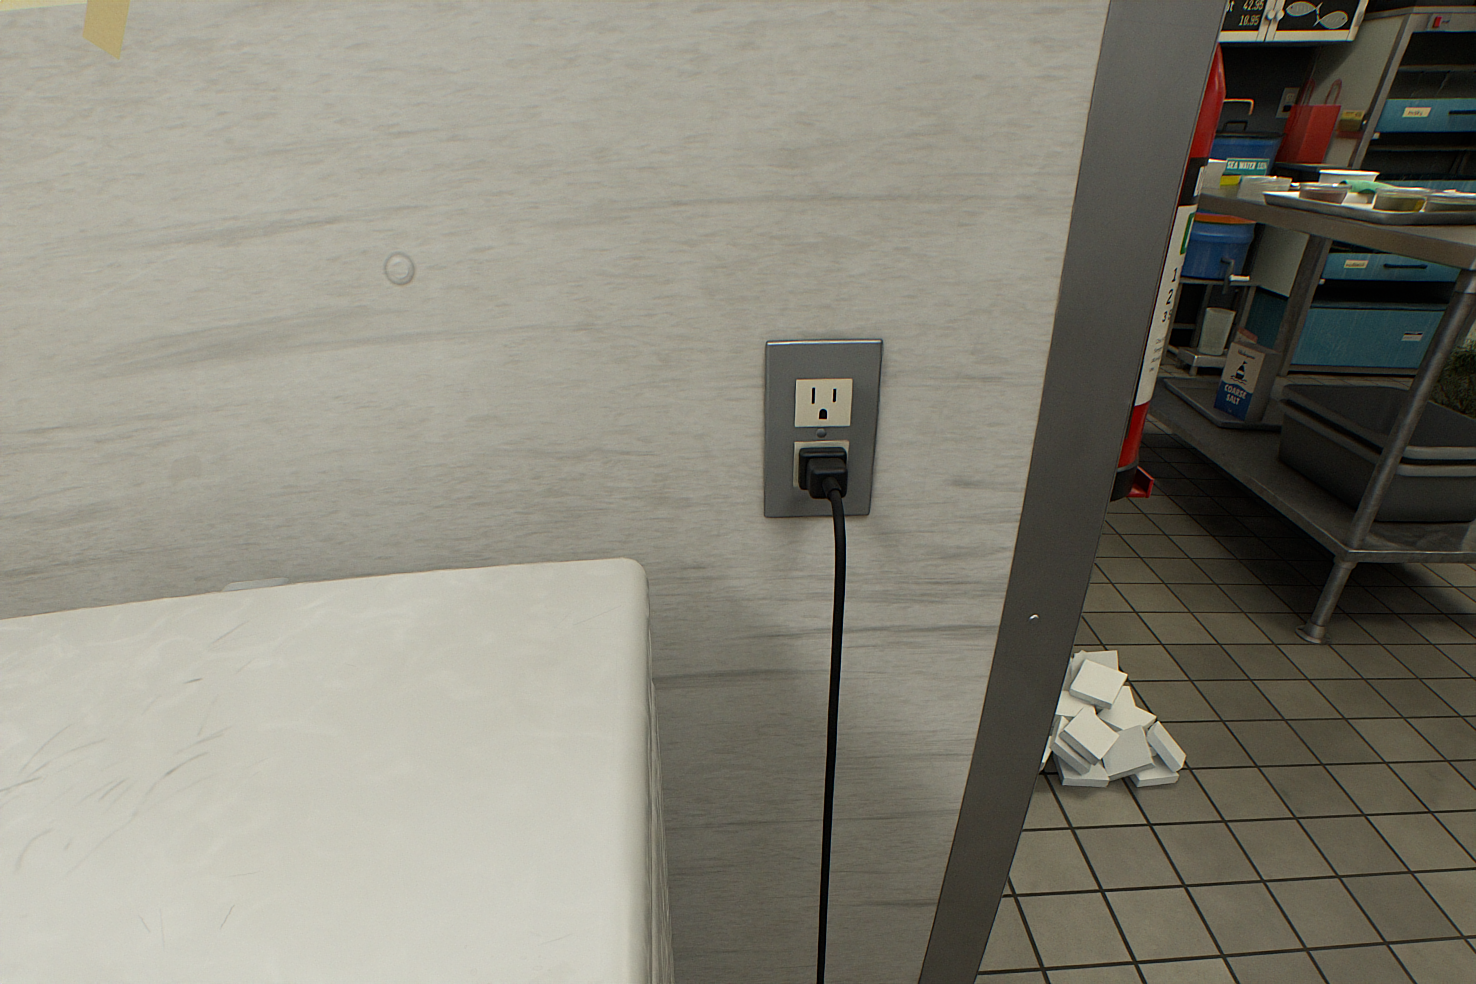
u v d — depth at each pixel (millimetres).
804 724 686
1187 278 3615
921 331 488
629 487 557
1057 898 1419
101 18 373
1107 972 1302
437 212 443
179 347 485
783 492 554
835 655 540
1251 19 2999
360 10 376
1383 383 3686
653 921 400
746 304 480
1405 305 3544
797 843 773
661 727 688
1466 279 1431
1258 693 1820
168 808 347
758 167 429
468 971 277
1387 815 1513
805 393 508
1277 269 3659
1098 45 385
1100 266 456
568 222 448
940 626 626
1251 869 1436
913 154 423
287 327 481
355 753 366
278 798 347
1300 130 3324
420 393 513
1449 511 1885
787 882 806
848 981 906
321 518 566
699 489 558
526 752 359
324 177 427
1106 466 539
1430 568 2254
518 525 574
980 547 583
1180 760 1606
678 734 693
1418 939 1295
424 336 489
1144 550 2348
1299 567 2264
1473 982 1225
